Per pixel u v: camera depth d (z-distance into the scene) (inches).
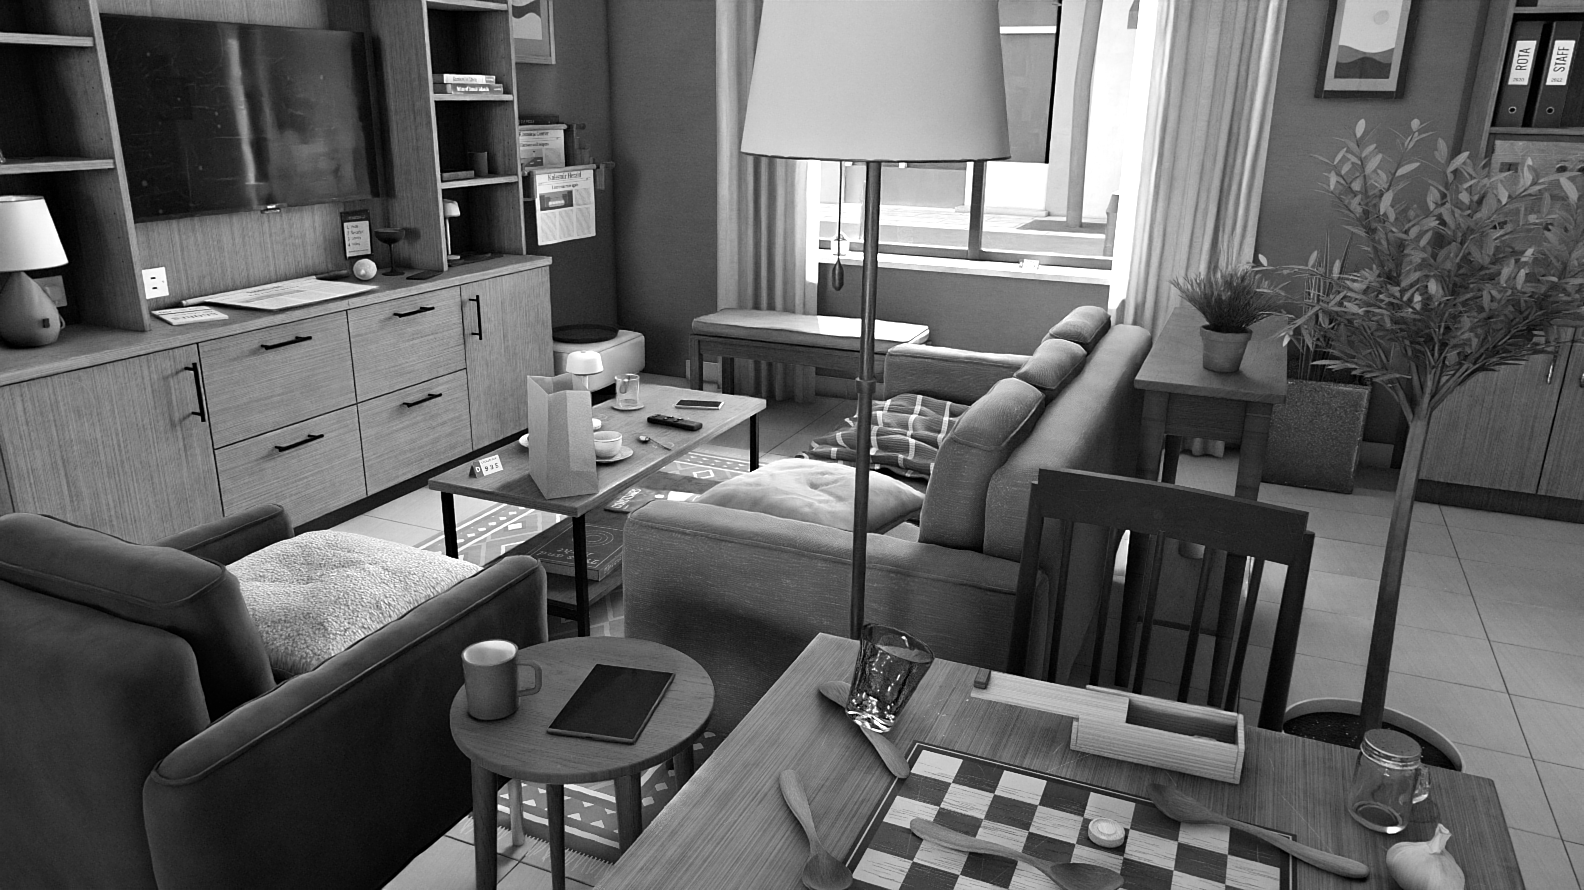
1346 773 44.95
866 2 52.79
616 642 72.77
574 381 111.43
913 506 97.56
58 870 58.68
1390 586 73.16
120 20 117.61
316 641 69.34
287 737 58.35
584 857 82.98
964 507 80.19
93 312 120.81
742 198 198.86
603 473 113.66
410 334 149.36
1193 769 44.61
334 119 145.85
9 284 109.02
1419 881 37.06
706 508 86.48
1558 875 82.54
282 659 68.90
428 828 70.12
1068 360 103.00
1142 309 175.74
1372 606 126.15
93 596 59.05
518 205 174.26
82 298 120.90
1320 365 165.73
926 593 76.30
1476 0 152.85
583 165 191.17
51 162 107.03
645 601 86.46
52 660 54.06
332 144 146.11
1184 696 62.70
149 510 116.87
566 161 197.39
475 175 169.28
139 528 116.08
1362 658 114.30
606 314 221.11
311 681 61.37
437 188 156.46
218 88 129.46
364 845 64.46
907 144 53.79
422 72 151.96
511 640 75.23
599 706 64.60
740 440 183.02
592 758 60.09
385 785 65.58
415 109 154.17
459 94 158.19
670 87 205.97
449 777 71.19
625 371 193.94
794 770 44.61
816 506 91.75
